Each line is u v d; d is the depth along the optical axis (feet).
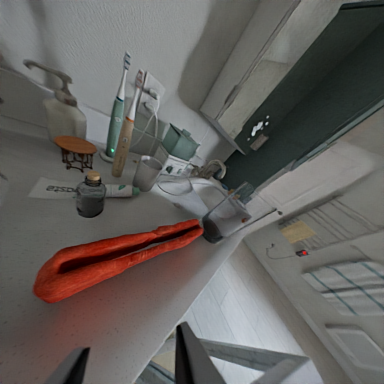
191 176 2.112
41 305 0.374
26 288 0.379
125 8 0.721
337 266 4.445
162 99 1.217
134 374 0.383
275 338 3.674
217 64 1.218
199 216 1.308
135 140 1.356
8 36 0.618
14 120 0.795
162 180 1.367
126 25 0.769
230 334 2.999
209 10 0.899
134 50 0.868
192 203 1.425
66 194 0.636
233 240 1.371
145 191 1.050
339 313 4.508
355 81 1.630
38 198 0.567
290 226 5.266
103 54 0.813
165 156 1.278
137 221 0.798
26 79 0.711
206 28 0.968
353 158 4.010
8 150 0.640
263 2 0.975
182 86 1.216
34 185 0.595
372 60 1.535
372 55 1.535
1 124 0.722
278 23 0.900
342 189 4.471
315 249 4.788
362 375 4.132
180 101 1.324
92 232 0.598
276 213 5.583
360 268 4.018
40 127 0.884
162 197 1.156
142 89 1.060
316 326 4.934
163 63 1.004
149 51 0.910
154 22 0.815
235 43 1.153
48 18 0.633
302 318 5.156
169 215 1.029
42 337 0.339
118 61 0.871
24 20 0.607
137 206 0.890
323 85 1.847
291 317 4.787
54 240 0.496
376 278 3.793
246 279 4.826
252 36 1.038
